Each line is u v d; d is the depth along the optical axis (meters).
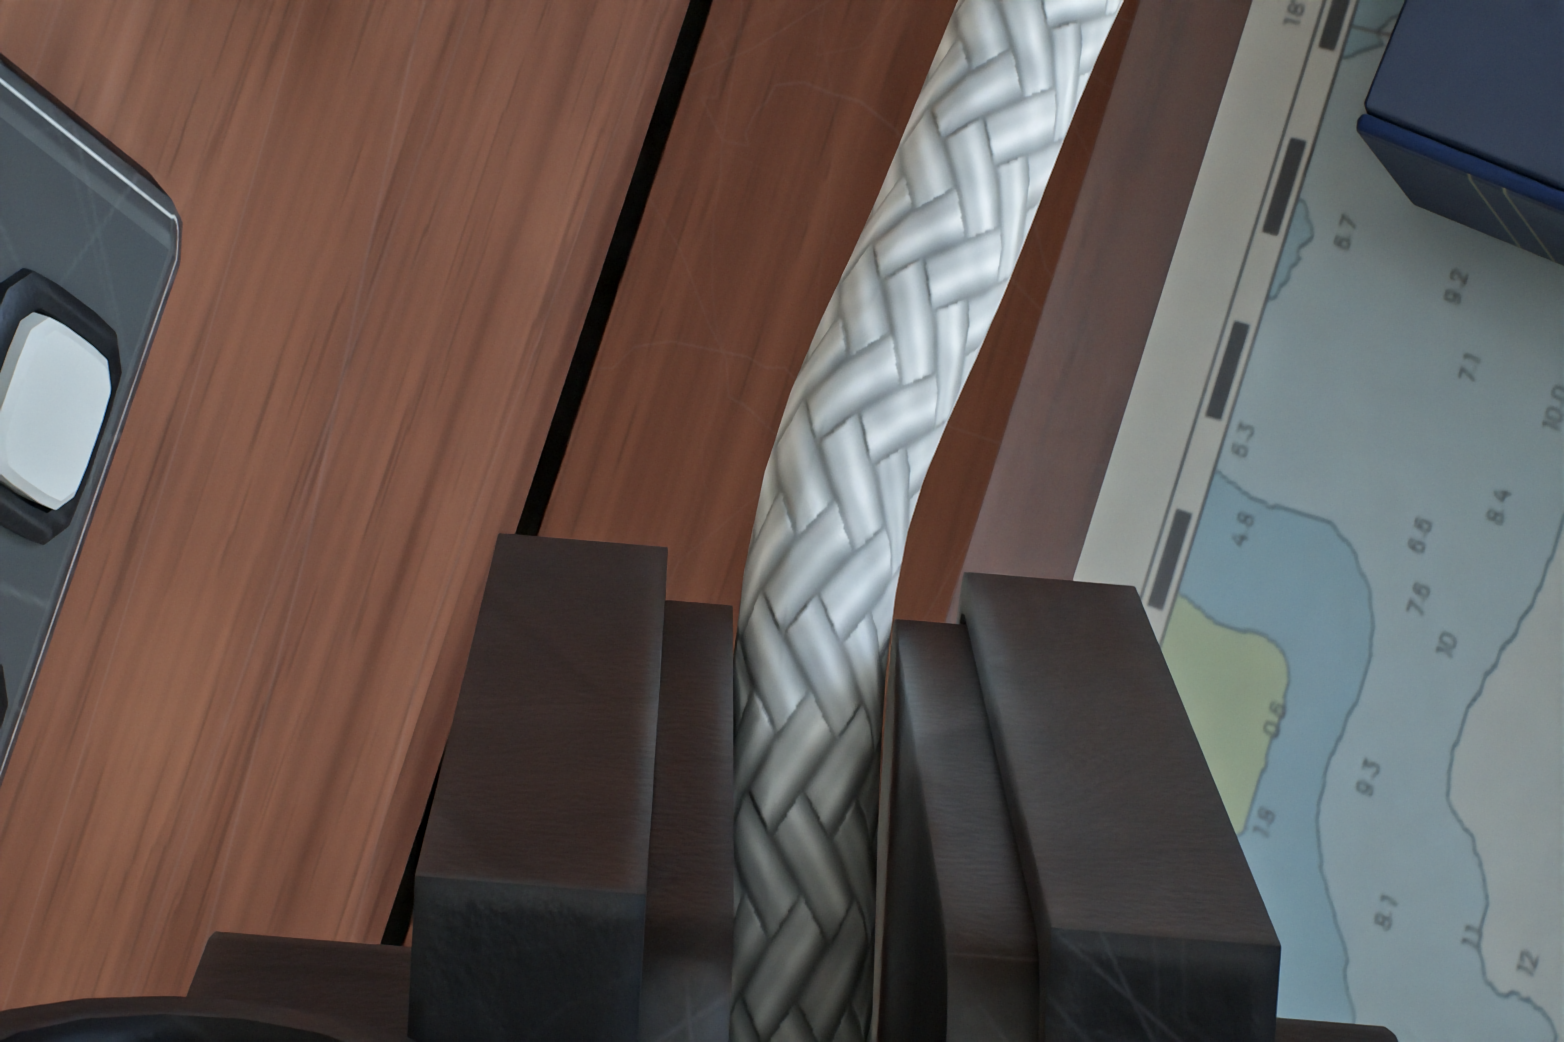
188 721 0.516
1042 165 0.138
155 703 0.510
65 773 0.500
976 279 0.135
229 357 0.510
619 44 0.558
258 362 0.514
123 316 0.468
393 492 0.538
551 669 0.118
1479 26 0.490
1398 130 0.492
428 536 0.545
